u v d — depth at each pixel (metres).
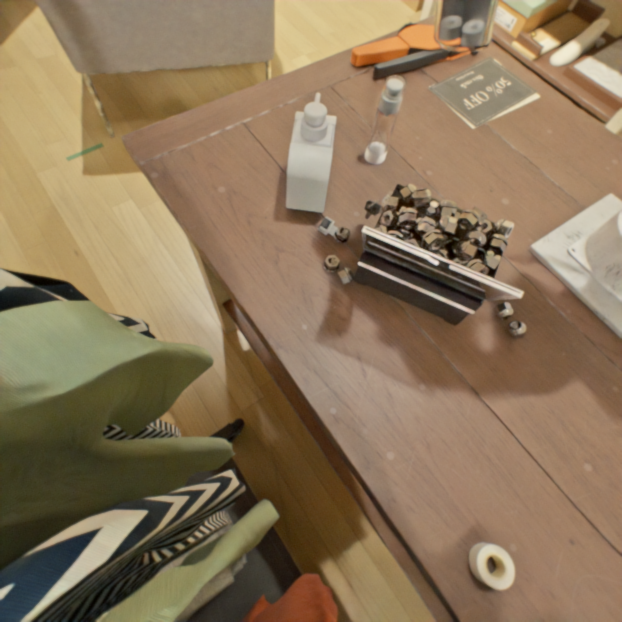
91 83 1.552
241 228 0.643
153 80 1.926
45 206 1.586
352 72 0.820
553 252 0.649
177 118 0.734
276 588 1.008
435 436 0.525
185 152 0.701
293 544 1.158
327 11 2.251
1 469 0.318
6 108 1.783
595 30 1.817
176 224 1.591
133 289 1.461
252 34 1.480
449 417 0.537
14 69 1.882
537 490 0.506
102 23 1.356
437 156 0.737
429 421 0.533
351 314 0.591
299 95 0.781
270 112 0.756
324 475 1.240
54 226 1.550
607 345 0.598
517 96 0.819
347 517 1.196
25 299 0.231
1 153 1.679
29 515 0.405
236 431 1.211
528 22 1.879
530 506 0.498
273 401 1.323
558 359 0.583
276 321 0.578
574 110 0.814
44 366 0.229
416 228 0.495
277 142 0.726
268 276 0.609
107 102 1.844
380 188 0.697
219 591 0.948
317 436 1.055
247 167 0.697
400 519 0.482
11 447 0.287
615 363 0.587
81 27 1.358
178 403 1.302
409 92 0.806
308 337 0.571
